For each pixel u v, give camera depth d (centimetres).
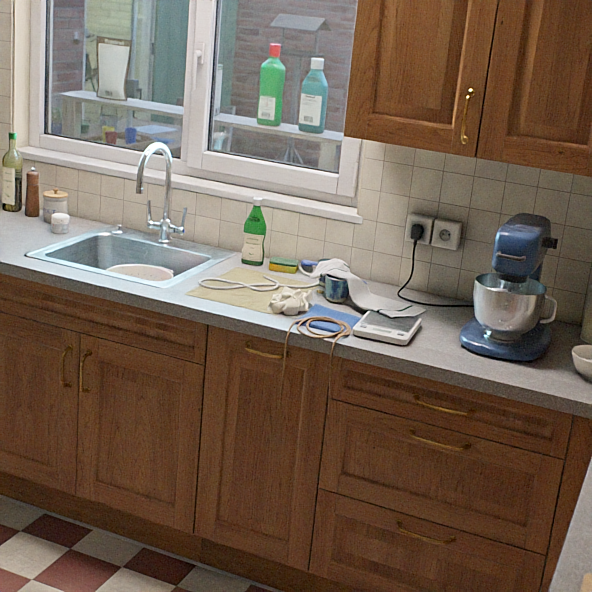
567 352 286.6
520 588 277.0
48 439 331.9
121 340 310.0
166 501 319.4
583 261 305.5
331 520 295.8
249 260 337.4
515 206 309.6
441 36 273.8
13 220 362.8
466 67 273.0
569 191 302.1
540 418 263.6
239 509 308.1
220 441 304.6
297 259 343.6
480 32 269.3
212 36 345.9
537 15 262.8
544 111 267.9
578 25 259.3
